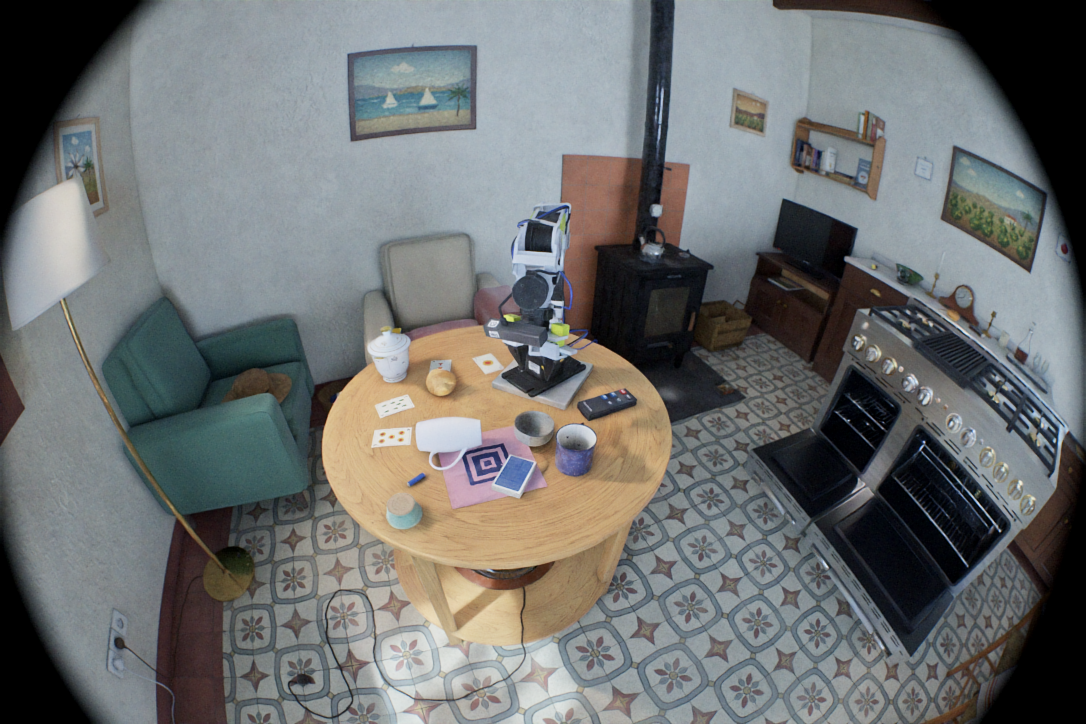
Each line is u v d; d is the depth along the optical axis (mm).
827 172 2258
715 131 2184
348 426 966
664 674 1095
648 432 979
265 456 1315
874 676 903
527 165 1968
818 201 2533
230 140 1289
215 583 1195
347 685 1007
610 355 1262
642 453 921
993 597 931
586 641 1211
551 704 1027
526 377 1105
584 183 2127
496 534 740
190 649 943
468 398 1071
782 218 2718
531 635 1120
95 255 534
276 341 1733
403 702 996
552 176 2052
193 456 1173
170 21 715
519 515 778
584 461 836
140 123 965
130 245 1154
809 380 2527
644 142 1901
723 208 2572
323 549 1442
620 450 928
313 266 1841
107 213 924
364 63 1350
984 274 1357
